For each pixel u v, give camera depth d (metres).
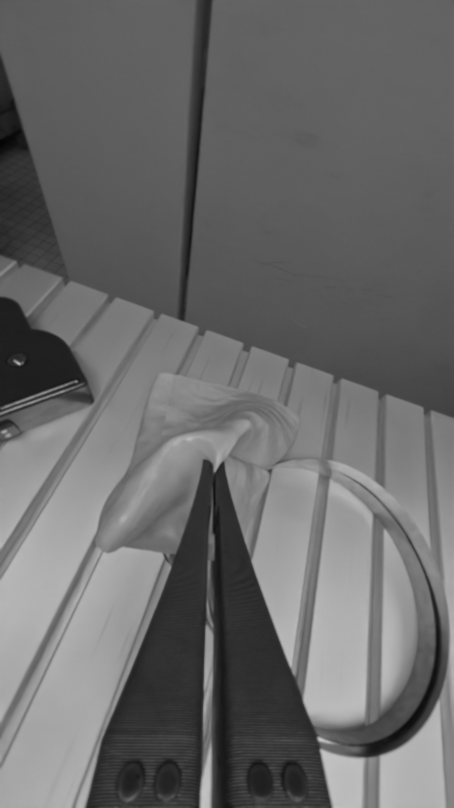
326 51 0.246
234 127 0.289
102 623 0.205
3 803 0.163
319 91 0.265
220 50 0.249
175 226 0.366
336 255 0.388
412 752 0.203
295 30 0.238
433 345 0.509
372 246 0.375
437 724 0.212
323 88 0.263
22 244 1.381
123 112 0.293
